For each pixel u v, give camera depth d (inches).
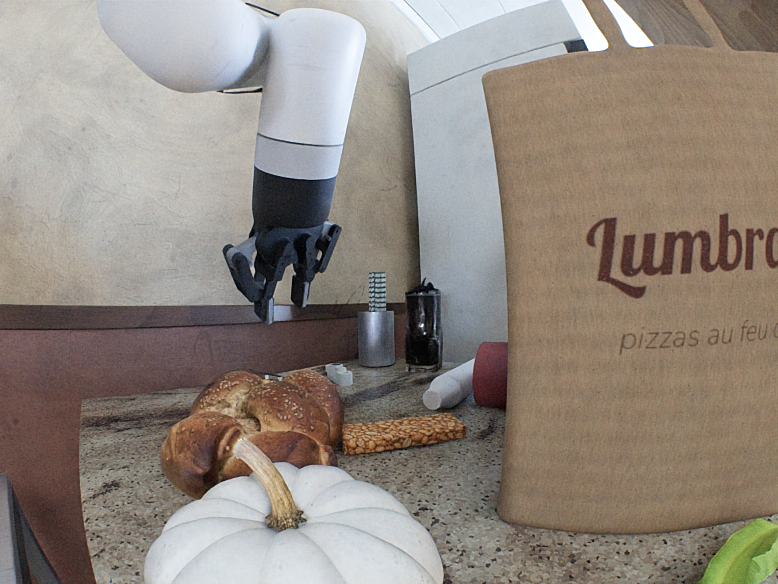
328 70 7.27
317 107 7.84
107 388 13.33
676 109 3.60
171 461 5.53
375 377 21.30
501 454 9.01
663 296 4.11
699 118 3.27
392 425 11.03
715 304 3.41
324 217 10.66
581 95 4.86
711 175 3.32
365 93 32.91
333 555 2.46
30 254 10.01
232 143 20.44
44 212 10.60
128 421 10.53
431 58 34.54
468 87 31.36
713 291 3.44
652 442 3.97
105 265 13.84
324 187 9.76
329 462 6.69
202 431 6.12
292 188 9.16
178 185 17.42
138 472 6.88
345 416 13.58
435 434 10.33
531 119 5.58
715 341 3.37
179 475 5.37
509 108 5.82
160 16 4.12
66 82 10.02
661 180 4.05
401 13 41.80
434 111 34.48
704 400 3.39
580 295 5.09
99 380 13.01
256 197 9.70
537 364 5.51
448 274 33.39
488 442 10.05
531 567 3.96
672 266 4.00
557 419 5.21
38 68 7.80
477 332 31.03
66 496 9.43
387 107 36.24
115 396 13.45
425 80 35.24
